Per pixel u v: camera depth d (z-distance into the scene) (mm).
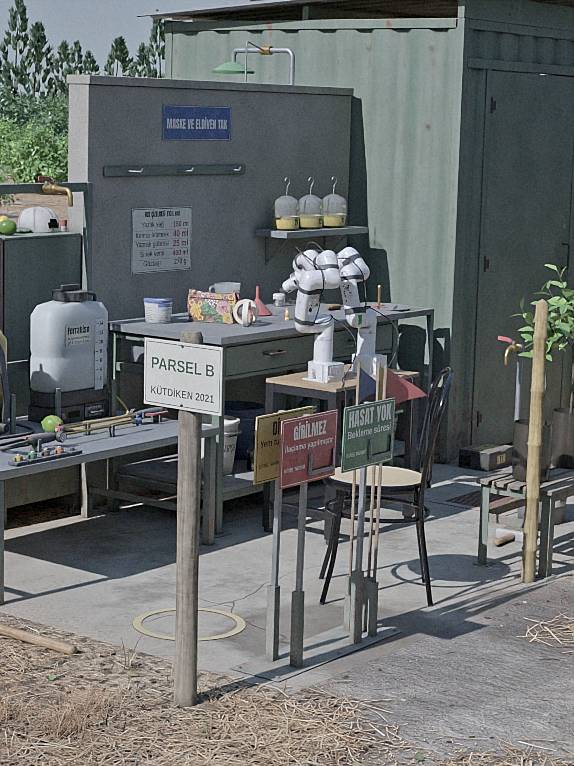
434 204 8803
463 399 9026
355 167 9073
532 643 5875
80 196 7478
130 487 7909
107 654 5639
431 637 5924
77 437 6745
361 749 4853
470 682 5455
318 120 8749
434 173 8782
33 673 5425
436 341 8874
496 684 5444
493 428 9273
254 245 8444
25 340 7289
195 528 5083
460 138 8646
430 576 6711
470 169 8812
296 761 4749
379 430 5743
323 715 5119
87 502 7497
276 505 5524
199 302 7600
